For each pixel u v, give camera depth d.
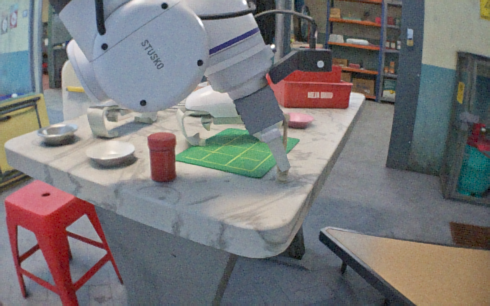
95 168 0.567
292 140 0.748
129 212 0.505
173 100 0.279
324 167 0.622
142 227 0.770
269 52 0.473
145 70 0.260
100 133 0.717
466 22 2.091
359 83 5.685
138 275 0.839
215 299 0.759
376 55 5.758
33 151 0.630
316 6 5.942
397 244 1.309
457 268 1.107
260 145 0.708
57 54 6.125
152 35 0.253
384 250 1.274
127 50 0.249
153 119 0.867
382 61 5.342
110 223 0.821
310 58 0.461
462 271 1.084
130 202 0.497
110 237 0.840
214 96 0.658
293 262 1.500
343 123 0.927
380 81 5.458
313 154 0.677
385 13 5.063
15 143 0.674
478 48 2.107
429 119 2.462
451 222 1.829
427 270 1.122
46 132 0.698
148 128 0.811
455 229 1.748
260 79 0.473
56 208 0.990
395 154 2.661
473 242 1.603
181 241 0.728
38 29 2.300
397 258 1.215
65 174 0.556
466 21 2.089
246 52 0.437
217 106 0.660
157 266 0.791
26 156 0.611
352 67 5.644
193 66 0.275
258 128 0.484
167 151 0.513
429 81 2.378
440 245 1.276
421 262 1.175
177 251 0.743
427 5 2.199
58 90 5.938
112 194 0.511
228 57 0.435
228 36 0.425
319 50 0.458
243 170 0.580
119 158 0.569
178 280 0.775
